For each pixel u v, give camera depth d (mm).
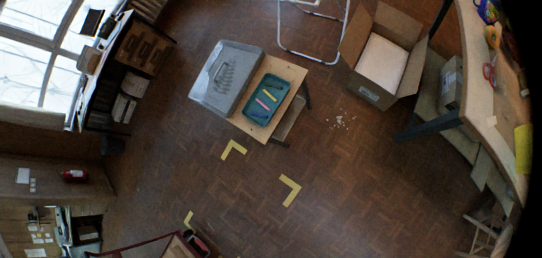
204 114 1468
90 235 2248
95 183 2028
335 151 946
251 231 1135
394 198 705
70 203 1480
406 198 657
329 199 922
